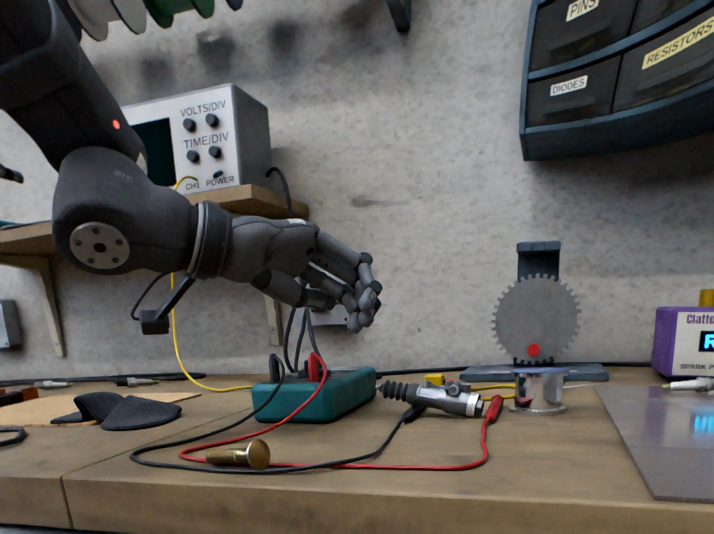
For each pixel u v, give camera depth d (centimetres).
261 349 110.6
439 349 99.9
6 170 86.5
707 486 31.1
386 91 87.0
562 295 77.9
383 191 93.1
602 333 90.7
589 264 87.5
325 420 56.3
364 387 65.9
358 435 50.5
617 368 88.2
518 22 79.3
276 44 89.5
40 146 42.3
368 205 94.7
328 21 86.2
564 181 84.2
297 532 37.4
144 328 52.4
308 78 89.7
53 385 105.4
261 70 91.5
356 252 53.4
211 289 109.3
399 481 36.1
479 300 94.9
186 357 116.5
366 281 53.2
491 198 88.4
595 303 89.4
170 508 40.1
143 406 65.4
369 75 86.9
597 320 90.3
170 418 62.5
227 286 108.0
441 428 51.3
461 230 91.7
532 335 81.1
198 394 82.2
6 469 45.6
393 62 85.2
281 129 94.1
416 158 89.5
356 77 87.5
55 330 122.6
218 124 81.2
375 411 62.1
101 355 122.9
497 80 81.9
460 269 94.0
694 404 55.0
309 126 92.6
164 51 95.4
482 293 94.3
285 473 39.5
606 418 51.4
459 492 33.3
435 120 86.5
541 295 78.8
